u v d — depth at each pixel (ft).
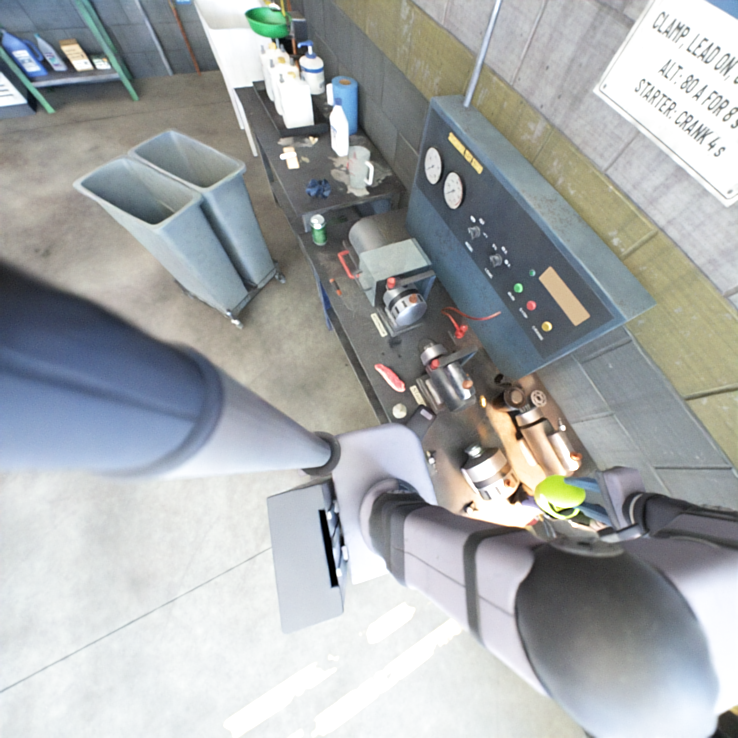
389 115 4.096
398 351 3.369
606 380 2.675
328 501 1.467
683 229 1.718
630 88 1.645
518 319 2.784
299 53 6.159
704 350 1.867
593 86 1.821
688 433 2.163
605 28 1.633
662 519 1.060
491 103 2.557
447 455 2.989
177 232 3.555
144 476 0.264
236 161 3.882
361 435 1.782
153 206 4.304
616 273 1.984
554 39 1.896
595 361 2.706
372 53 3.817
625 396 2.554
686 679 0.323
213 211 3.986
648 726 0.318
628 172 1.855
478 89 2.612
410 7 2.890
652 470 2.579
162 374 0.232
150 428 0.227
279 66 4.265
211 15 6.150
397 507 1.056
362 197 4.294
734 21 1.206
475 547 0.628
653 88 1.554
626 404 2.575
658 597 0.384
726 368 1.790
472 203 2.693
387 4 3.166
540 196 2.199
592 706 0.351
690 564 0.464
